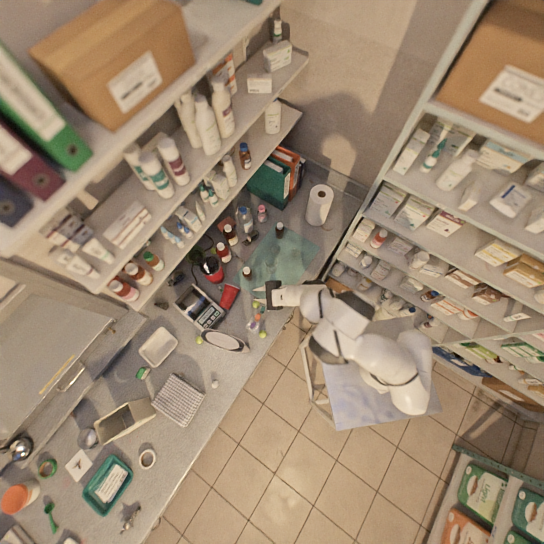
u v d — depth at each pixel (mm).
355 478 1827
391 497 1788
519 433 1895
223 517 1771
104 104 521
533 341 1179
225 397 1194
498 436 1891
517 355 1381
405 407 826
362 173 1386
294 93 1238
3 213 470
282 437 1917
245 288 1358
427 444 1884
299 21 980
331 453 1878
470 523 1495
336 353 733
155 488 1087
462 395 1983
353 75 1022
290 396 2005
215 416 1170
